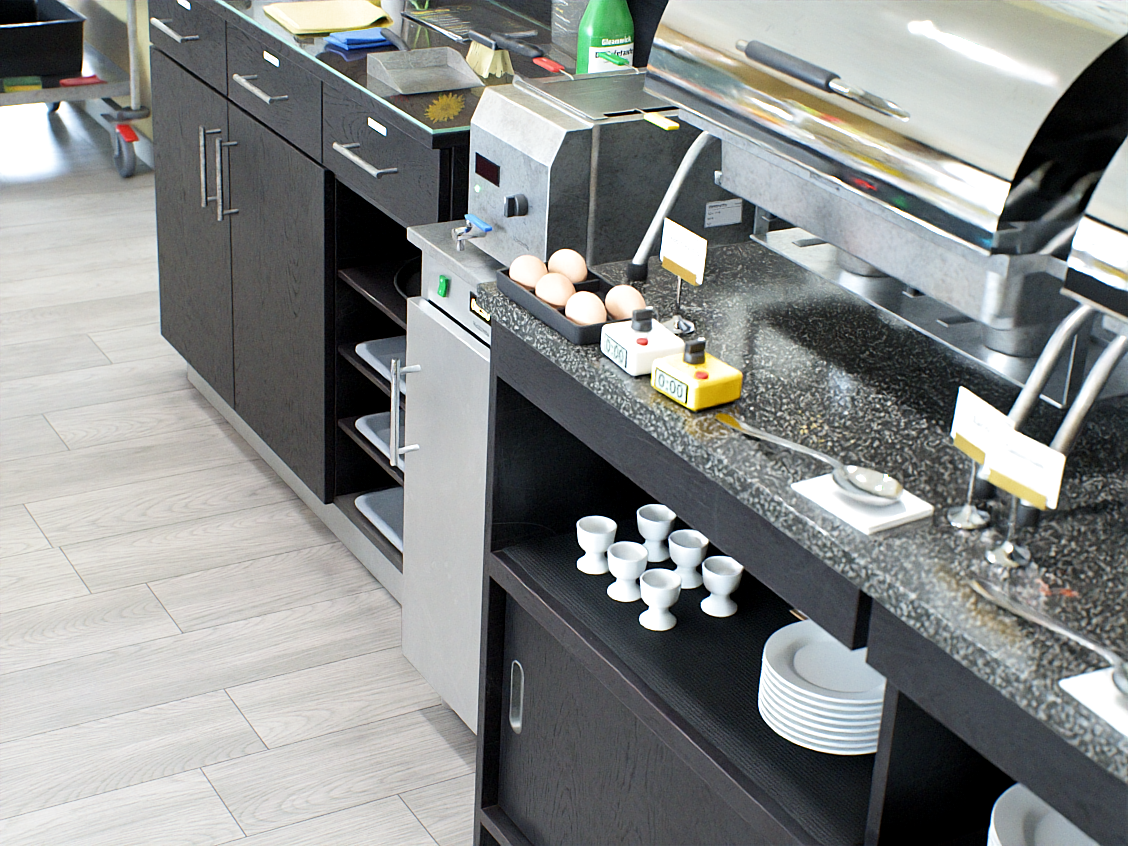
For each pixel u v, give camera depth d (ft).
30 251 16.342
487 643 8.505
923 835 6.583
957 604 5.703
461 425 9.261
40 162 18.465
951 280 6.576
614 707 7.757
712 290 7.905
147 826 9.439
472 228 8.916
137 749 10.006
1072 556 6.001
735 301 7.806
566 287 7.502
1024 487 5.846
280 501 12.520
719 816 7.193
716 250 8.334
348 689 10.592
